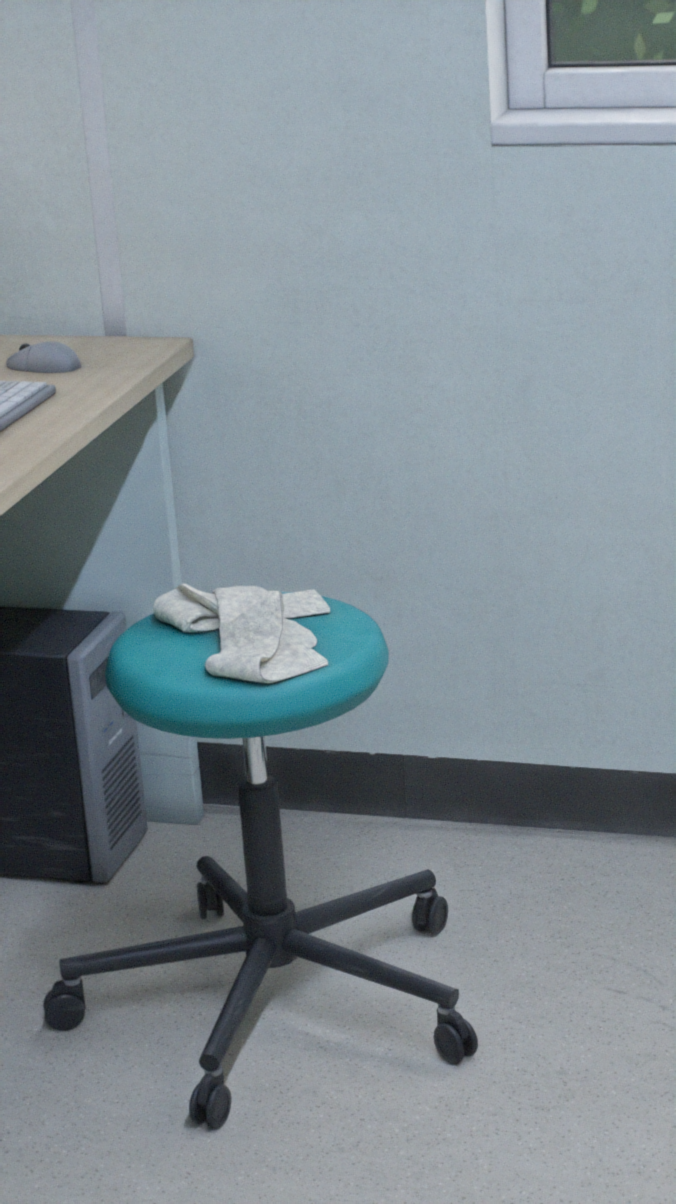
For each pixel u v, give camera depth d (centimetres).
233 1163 286.3
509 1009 314.3
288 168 335.6
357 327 341.3
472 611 352.2
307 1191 280.2
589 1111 291.5
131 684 291.3
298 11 327.2
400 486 348.2
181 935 338.1
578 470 339.7
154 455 348.7
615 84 328.5
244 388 349.5
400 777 365.3
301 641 295.0
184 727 287.6
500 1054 304.5
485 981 321.2
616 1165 280.9
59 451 303.6
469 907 340.2
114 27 335.3
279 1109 296.3
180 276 346.0
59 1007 314.9
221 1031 294.9
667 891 340.7
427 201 331.7
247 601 301.9
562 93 330.9
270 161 336.0
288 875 352.5
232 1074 304.2
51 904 349.0
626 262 327.0
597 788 356.7
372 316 340.0
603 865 349.1
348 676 290.0
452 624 353.9
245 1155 287.7
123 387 325.0
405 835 361.9
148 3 332.7
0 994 326.2
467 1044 303.2
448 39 322.8
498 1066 302.0
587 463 339.0
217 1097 291.5
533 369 336.2
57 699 342.7
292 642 293.0
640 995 315.4
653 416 333.8
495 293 333.8
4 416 311.4
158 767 367.6
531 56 330.3
